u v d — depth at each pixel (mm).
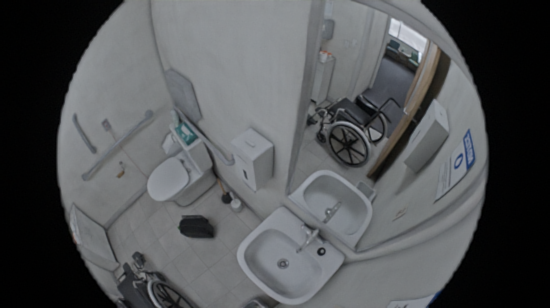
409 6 101
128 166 1482
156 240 1525
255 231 882
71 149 689
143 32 836
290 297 696
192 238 1597
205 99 895
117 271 1126
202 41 558
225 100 727
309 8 239
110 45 629
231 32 426
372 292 378
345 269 799
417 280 222
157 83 1291
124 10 452
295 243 879
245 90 573
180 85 890
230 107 732
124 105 1122
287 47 345
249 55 446
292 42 326
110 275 952
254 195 1339
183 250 1508
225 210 1804
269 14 305
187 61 773
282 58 377
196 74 787
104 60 673
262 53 408
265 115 581
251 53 435
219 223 1717
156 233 1574
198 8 430
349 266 786
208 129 1189
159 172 1517
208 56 599
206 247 1556
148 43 955
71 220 629
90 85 670
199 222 1388
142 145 1526
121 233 1475
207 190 1929
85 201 1017
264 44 382
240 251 815
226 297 1260
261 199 1262
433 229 288
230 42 460
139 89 1170
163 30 764
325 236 838
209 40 524
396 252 457
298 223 910
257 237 887
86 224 936
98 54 561
